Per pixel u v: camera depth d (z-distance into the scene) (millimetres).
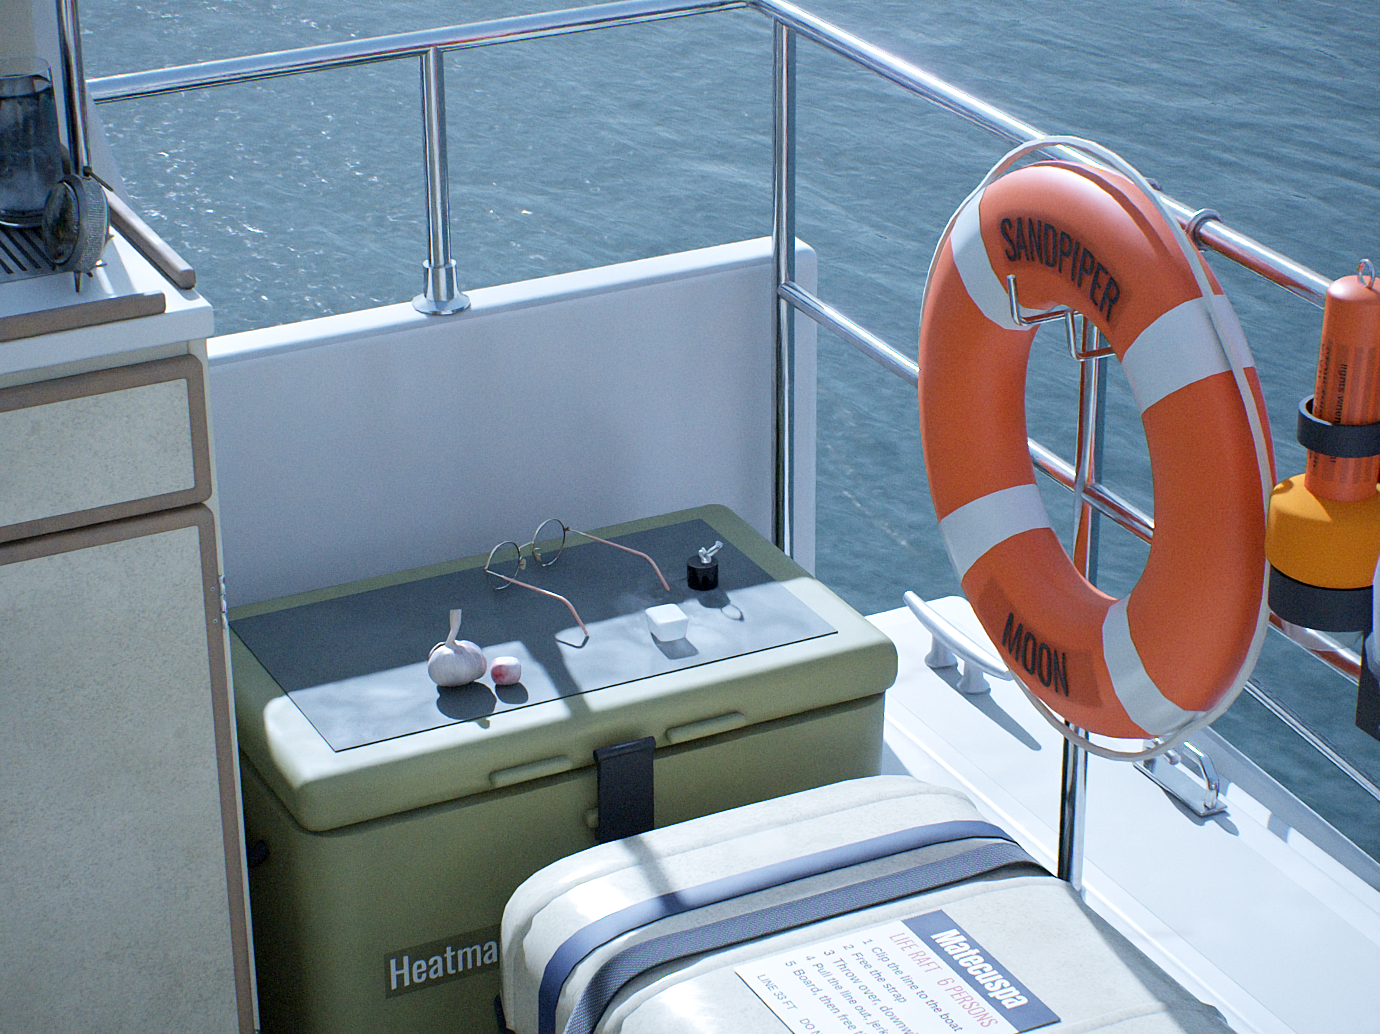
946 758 3473
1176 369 2591
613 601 3207
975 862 2828
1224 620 2622
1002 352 2879
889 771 3449
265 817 3004
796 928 2738
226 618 2733
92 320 2584
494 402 3382
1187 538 2615
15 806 2712
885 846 2858
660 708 3029
